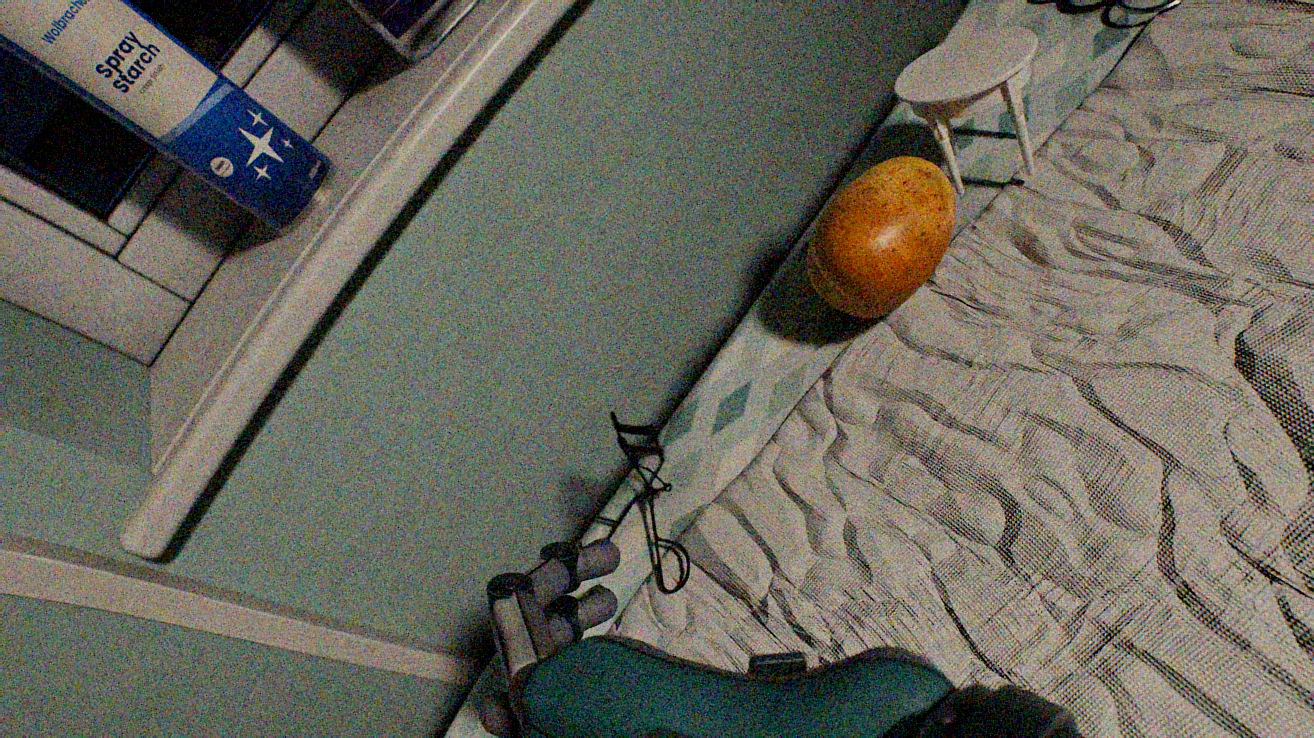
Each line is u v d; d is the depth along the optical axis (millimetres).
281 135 347
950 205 282
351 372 386
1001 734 102
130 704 378
